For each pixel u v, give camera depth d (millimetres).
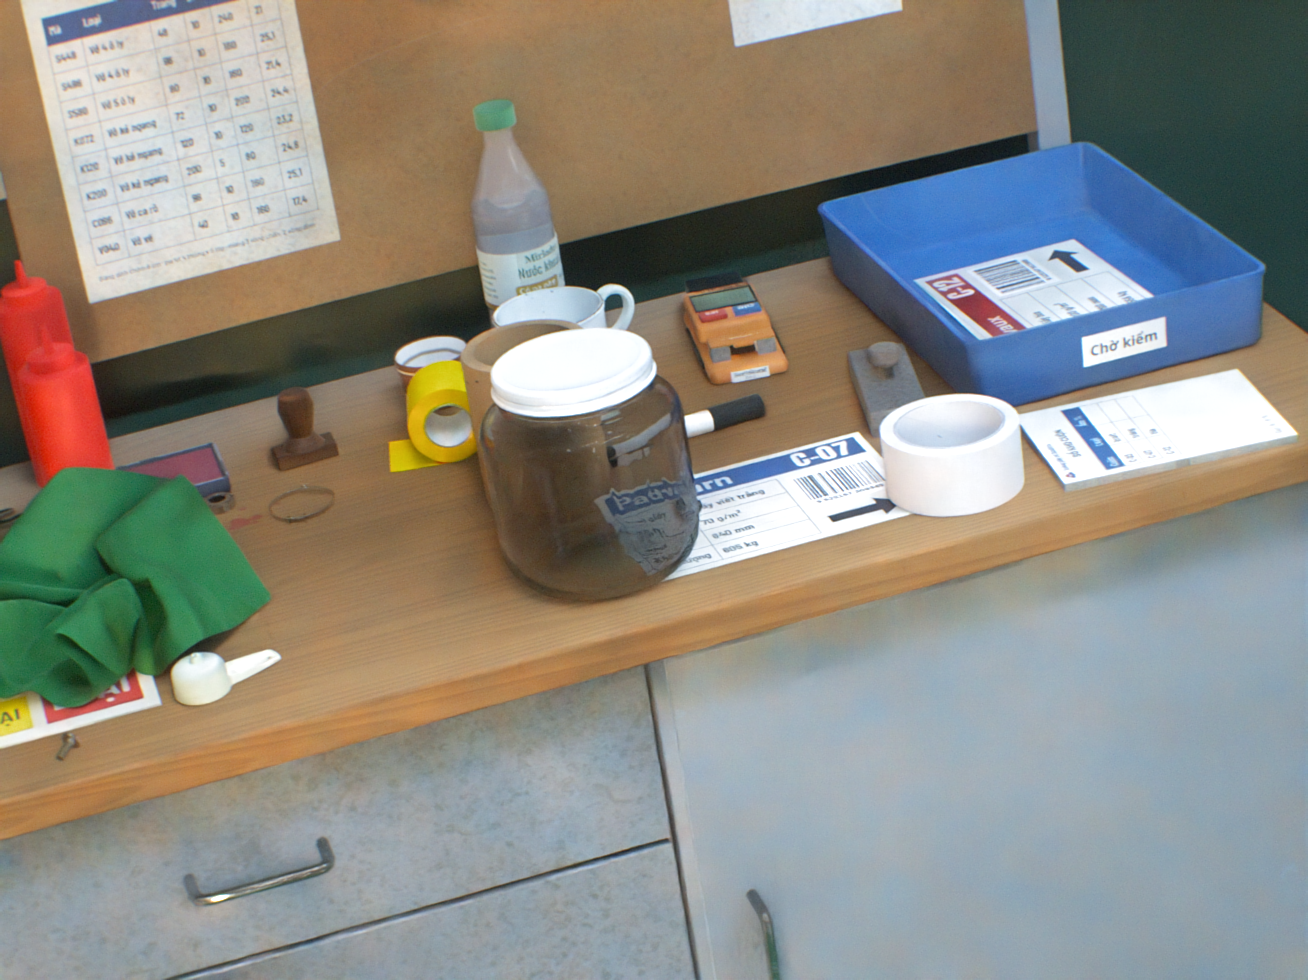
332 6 2358
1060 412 2260
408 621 2131
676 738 2148
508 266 2422
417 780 2101
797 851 2219
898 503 2172
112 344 2425
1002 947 2313
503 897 2162
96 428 2241
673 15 2444
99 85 2329
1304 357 2301
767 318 2446
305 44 2365
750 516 2196
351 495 2325
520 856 2152
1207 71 2667
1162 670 2246
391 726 2051
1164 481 2153
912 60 2521
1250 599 2242
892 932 2276
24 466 2468
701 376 2425
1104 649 2222
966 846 2262
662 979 2233
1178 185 2709
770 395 2375
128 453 2458
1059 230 2583
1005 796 2253
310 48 2368
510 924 2174
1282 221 2756
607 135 2472
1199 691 2264
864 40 2501
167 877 2076
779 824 2204
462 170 2449
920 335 2369
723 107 2491
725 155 2510
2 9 2281
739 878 2214
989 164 2571
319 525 2287
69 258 2384
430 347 2461
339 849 2106
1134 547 2191
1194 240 2413
